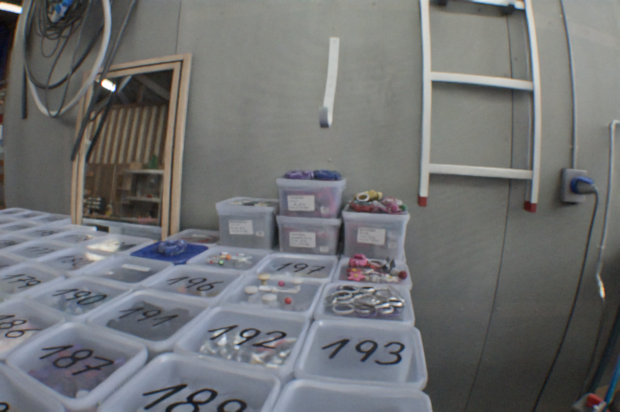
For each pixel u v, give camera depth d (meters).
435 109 1.145
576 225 1.063
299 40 1.218
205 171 1.360
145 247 1.079
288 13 1.213
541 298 1.124
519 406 1.180
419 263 1.220
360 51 1.176
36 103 1.483
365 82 1.187
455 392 1.241
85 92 1.338
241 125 1.305
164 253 1.045
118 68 1.375
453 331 1.218
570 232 1.072
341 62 1.195
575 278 1.081
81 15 1.283
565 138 1.040
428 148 1.099
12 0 4.546
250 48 1.261
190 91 1.335
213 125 1.330
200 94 1.327
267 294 0.751
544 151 1.068
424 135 1.097
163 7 1.321
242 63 1.275
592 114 0.997
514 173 1.055
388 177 1.210
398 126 1.181
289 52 1.231
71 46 1.458
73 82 1.472
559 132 1.044
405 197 1.205
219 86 1.306
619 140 0.973
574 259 1.077
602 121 0.987
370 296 0.756
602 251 1.006
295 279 0.810
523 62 1.045
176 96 1.309
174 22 1.317
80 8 1.272
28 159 1.610
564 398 1.122
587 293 1.071
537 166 1.018
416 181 1.190
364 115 1.202
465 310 1.199
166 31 1.330
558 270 1.097
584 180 0.924
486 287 1.172
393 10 1.129
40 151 1.577
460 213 1.167
